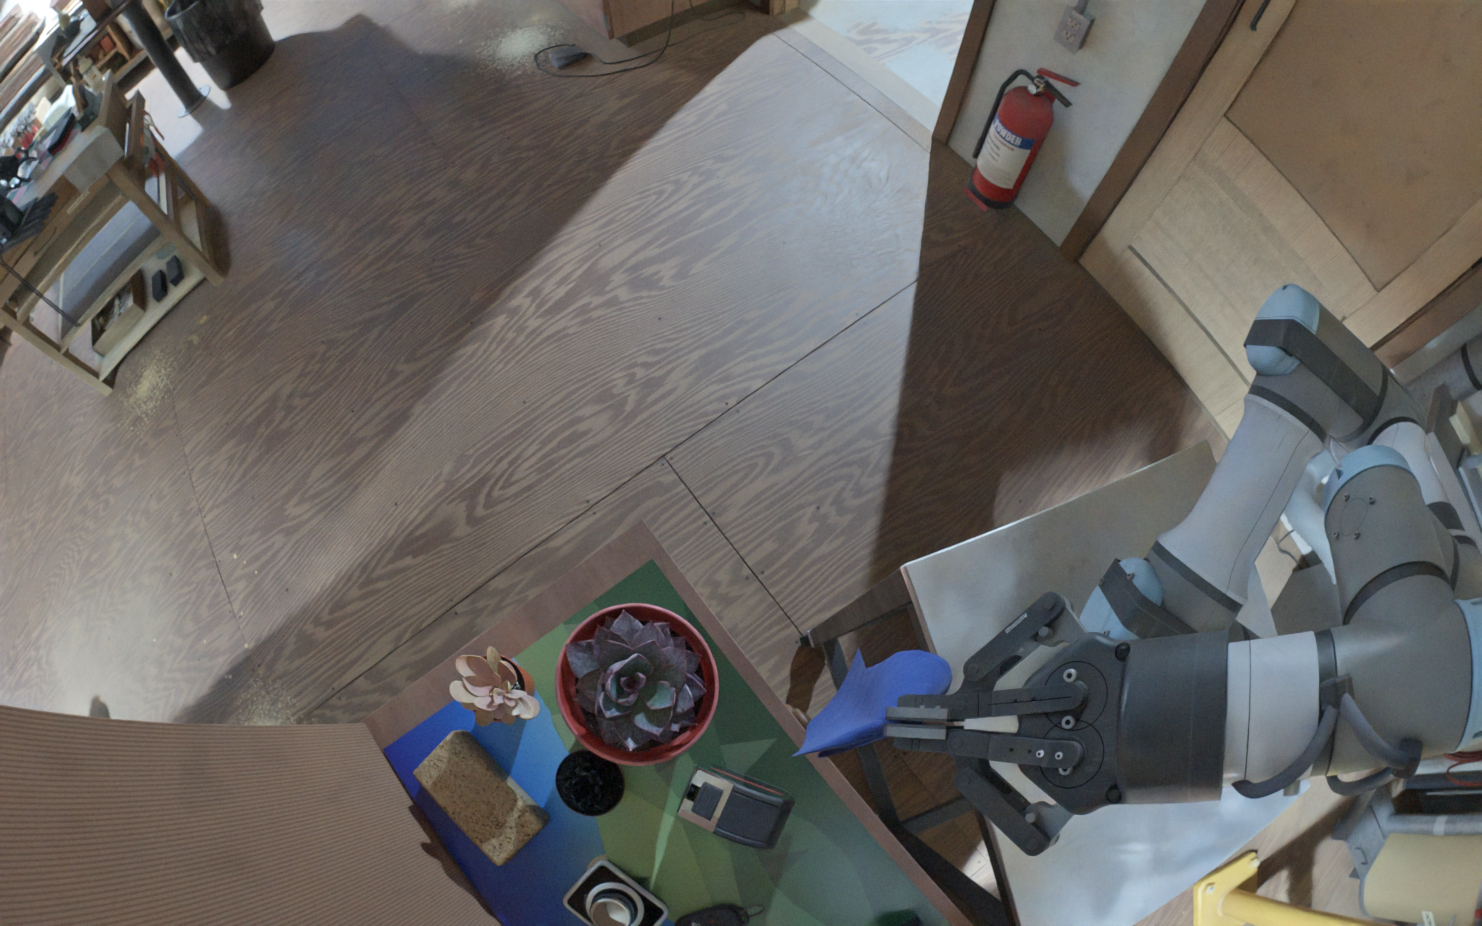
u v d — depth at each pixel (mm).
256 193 1887
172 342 1679
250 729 345
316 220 1821
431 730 512
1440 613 140
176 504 1491
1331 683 157
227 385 1620
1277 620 1327
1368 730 133
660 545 574
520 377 1620
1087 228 1616
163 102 2207
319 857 319
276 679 1345
